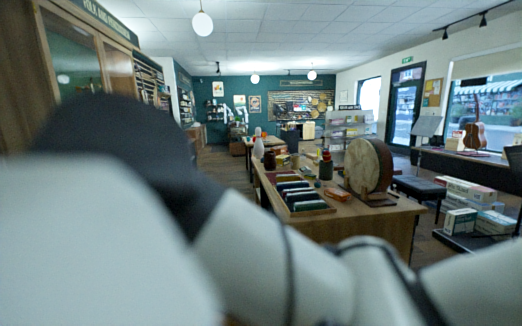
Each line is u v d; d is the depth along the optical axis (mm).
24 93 1183
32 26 1122
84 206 59
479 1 3307
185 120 6607
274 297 170
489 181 3673
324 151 1717
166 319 54
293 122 9642
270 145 4258
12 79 1161
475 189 2583
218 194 187
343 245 253
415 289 202
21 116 1205
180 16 3471
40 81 1180
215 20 3668
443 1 3268
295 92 9843
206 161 6450
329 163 1738
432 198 2507
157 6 3121
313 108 10125
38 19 1133
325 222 1168
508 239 2168
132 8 3156
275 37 4633
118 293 50
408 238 1310
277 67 7929
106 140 143
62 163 79
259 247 176
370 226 1251
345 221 1184
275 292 170
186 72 7977
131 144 153
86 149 129
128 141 153
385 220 1256
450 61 4867
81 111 149
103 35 1733
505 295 158
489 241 2158
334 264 210
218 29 4074
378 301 184
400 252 1325
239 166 5737
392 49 5951
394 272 202
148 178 139
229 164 5990
